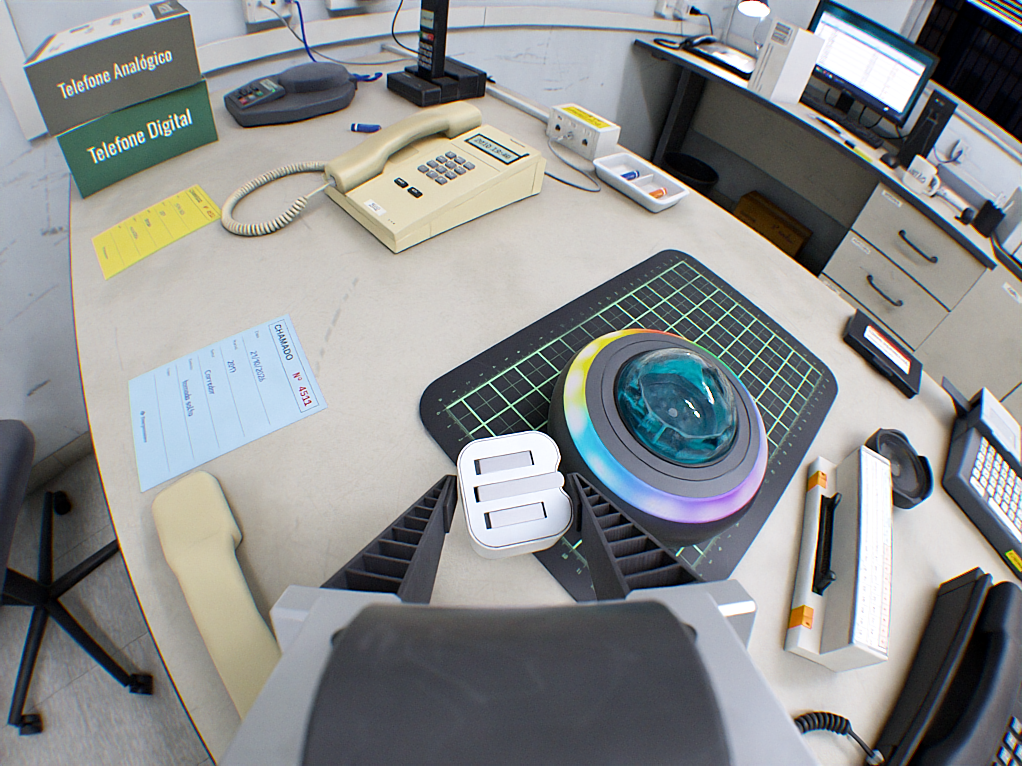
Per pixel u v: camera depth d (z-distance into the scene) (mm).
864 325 455
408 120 450
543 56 1212
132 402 279
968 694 186
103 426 262
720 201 2177
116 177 447
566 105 614
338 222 437
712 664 58
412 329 362
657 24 1388
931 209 941
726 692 52
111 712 600
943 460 365
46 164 521
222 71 676
